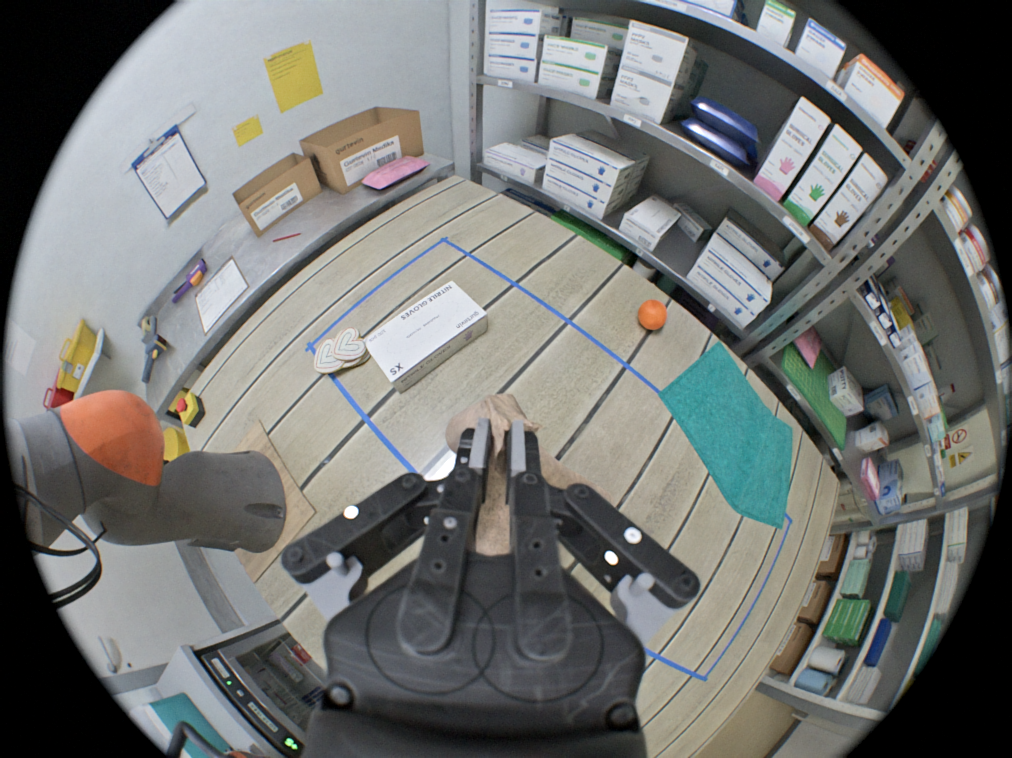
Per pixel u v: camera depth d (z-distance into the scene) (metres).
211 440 0.497
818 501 0.508
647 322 0.644
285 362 0.598
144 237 0.392
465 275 0.720
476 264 0.738
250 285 0.650
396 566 0.452
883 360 0.476
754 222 0.715
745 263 0.617
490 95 0.998
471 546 0.085
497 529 0.155
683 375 0.639
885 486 0.412
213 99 0.288
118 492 0.100
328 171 0.752
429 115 1.140
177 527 0.209
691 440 0.575
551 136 1.039
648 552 0.072
